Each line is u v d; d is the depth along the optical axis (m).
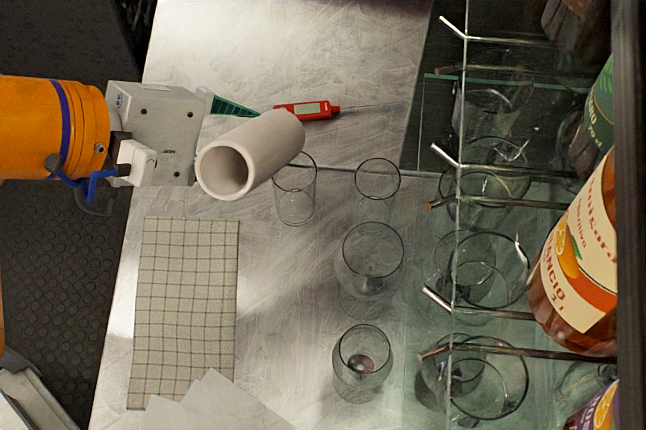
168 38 1.511
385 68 1.498
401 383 1.313
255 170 0.932
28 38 2.145
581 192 0.481
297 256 1.379
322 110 1.449
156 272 1.360
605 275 0.461
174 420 1.283
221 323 1.336
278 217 1.401
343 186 1.421
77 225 2.344
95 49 2.150
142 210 1.401
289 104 1.453
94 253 2.317
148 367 1.309
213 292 1.352
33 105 0.855
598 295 0.483
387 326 1.342
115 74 2.254
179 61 1.496
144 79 1.483
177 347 1.322
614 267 0.448
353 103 1.474
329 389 1.308
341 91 1.481
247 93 1.477
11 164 0.855
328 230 1.395
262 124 1.010
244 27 1.521
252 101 1.472
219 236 1.382
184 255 1.372
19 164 0.860
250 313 1.346
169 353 1.319
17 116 0.843
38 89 0.869
